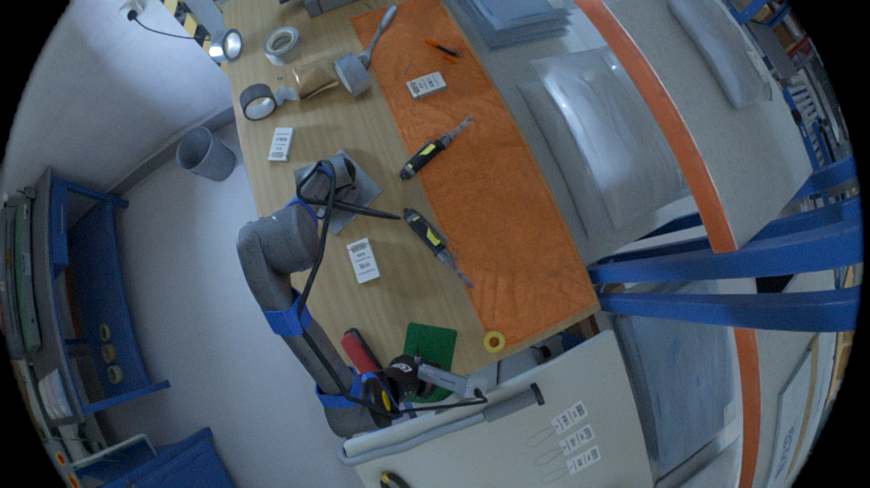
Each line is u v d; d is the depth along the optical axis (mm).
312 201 355
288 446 1386
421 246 723
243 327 1460
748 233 309
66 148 899
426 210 733
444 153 748
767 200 315
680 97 331
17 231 674
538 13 805
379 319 704
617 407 655
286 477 1361
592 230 796
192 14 860
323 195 482
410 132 755
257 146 754
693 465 706
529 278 713
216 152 1359
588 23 1685
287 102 769
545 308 705
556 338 883
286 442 1388
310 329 287
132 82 932
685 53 342
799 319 207
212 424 1391
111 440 1336
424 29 795
